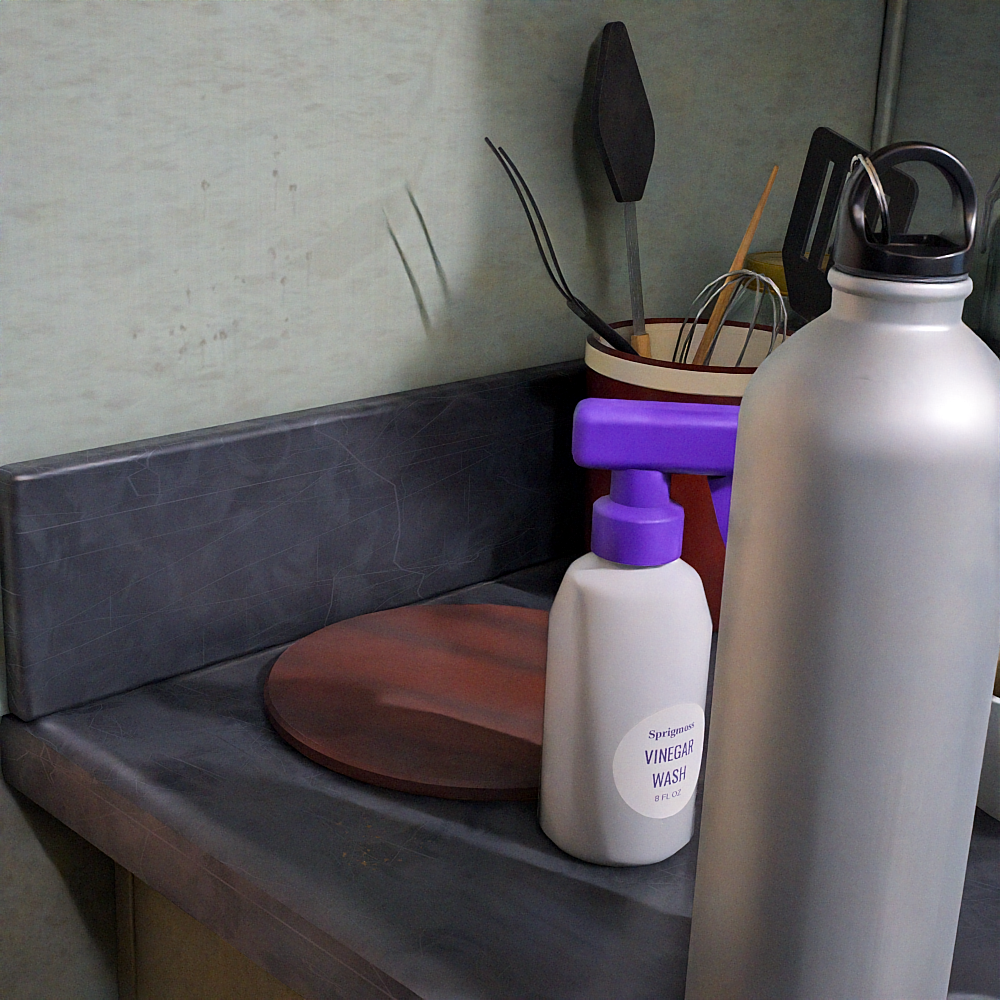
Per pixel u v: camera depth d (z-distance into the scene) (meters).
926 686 0.420
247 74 0.698
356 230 0.765
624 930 0.549
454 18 0.777
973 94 1.023
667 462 0.558
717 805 0.461
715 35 0.925
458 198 0.809
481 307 0.840
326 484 0.772
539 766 0.646
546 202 0.857
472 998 0.506
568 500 0.909
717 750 0.459
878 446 0.400
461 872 0.581
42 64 0.628
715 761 0.461
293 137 0.725
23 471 0.652
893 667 0.417
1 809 0.706
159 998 0.756
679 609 0.564
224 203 0.706
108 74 0.649
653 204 0.922
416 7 0.758
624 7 0.863
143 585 0.707
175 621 0.725
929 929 0.449
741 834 0.451
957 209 0.420
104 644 0.700
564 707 0.579
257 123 0.708
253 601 0.756
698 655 0.572
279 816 0.615
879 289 0.409
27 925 0.732
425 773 0.636
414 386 0.819
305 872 0.574
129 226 0.674
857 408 0.403
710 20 0.918
